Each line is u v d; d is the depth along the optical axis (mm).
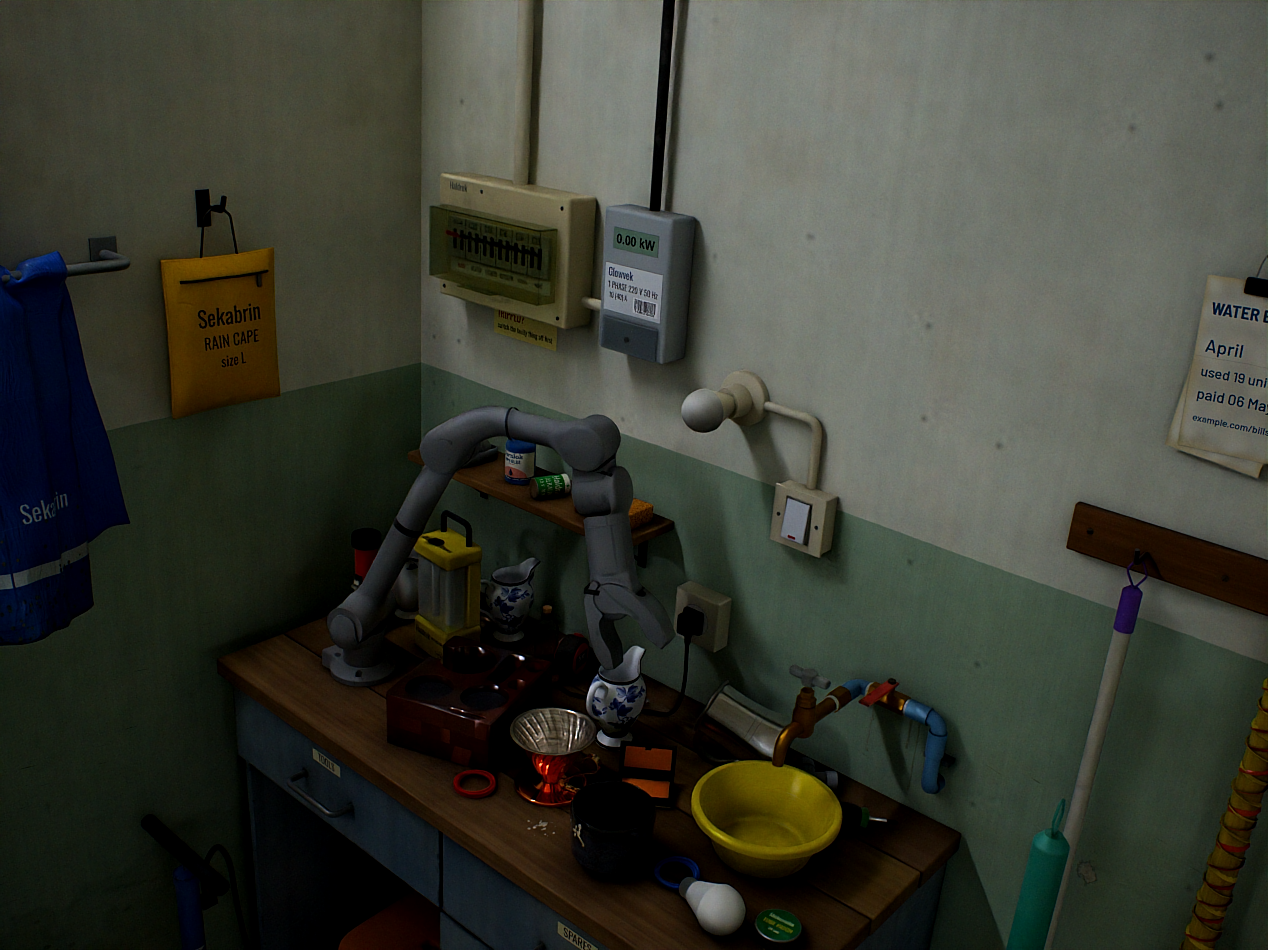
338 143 1922
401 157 2025
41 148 1572
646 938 1424
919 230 1479
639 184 1755
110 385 1746
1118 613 1381
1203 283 1273
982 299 1446
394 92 1975
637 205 1756
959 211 1438
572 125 1812
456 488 2215
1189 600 1367
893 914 1566
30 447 1564
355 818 1799
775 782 1645
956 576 1564
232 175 1797
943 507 1552
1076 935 1573
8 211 1564
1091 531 1409
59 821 1890
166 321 1785
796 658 1778
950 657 1600
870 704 1582
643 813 1559
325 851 2236
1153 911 1490
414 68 1991
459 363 2123
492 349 2056
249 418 1947
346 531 2175
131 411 1784
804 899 1506
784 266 1624
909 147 1460
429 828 1668
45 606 1621
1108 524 1394
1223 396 1275
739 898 1424
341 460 2118
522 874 1524
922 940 1700
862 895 1519
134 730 1950
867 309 1555
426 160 2050
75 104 1589
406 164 2037
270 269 1838
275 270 1903
